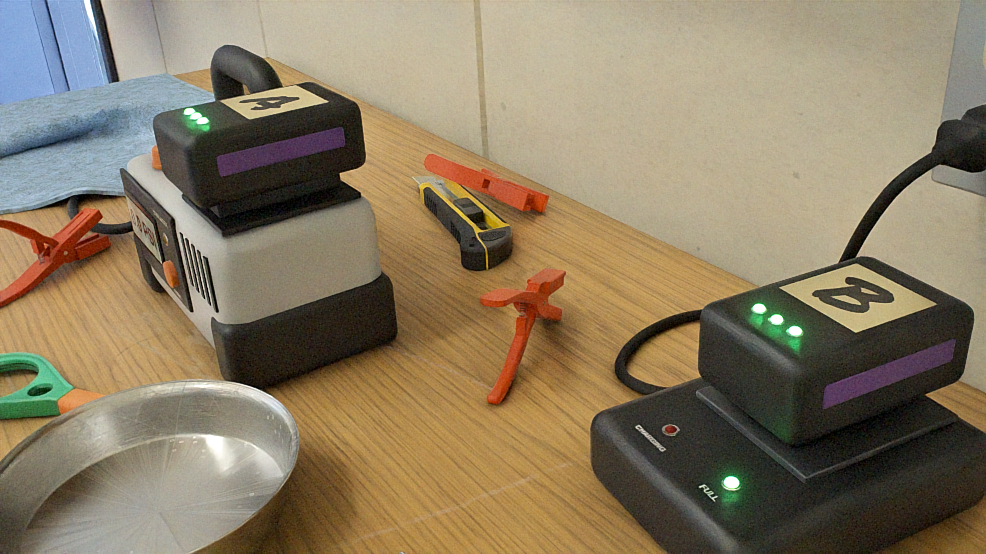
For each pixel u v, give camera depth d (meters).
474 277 0.718
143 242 0.680
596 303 0.673
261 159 0.547
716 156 0.719
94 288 0.734
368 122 1.076
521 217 0.815
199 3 1.666
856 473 0.428
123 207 0.881
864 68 0.590
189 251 0.582
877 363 0.418
